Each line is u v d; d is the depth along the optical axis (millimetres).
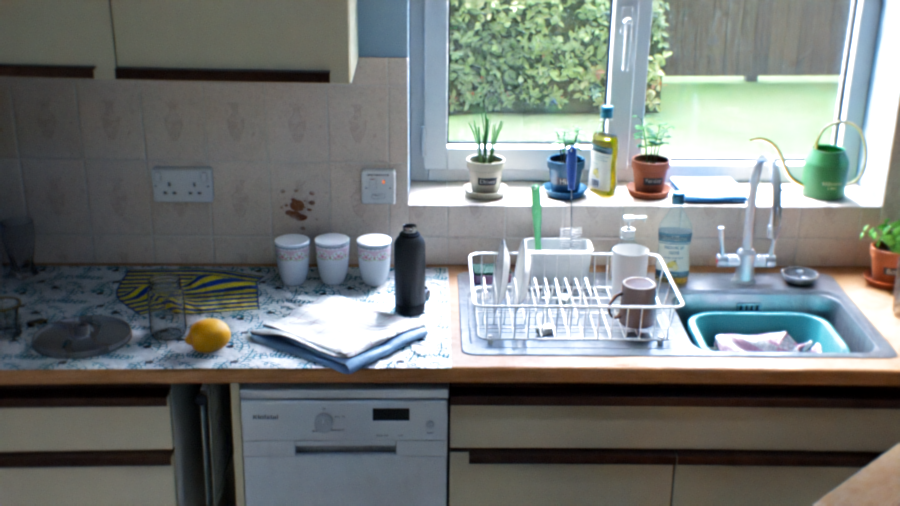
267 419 2635
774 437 2695
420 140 3256
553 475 2720
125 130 3019
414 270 2799
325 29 2639
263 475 2689
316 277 3068
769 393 2654
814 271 3076
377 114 3016
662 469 2719
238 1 2614
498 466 2709
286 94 2994
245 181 3071
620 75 3183
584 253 2961
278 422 2638
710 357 2660
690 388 2670
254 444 2661
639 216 3021
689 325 2919
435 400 2634
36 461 2647
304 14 2627
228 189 3078
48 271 3084
